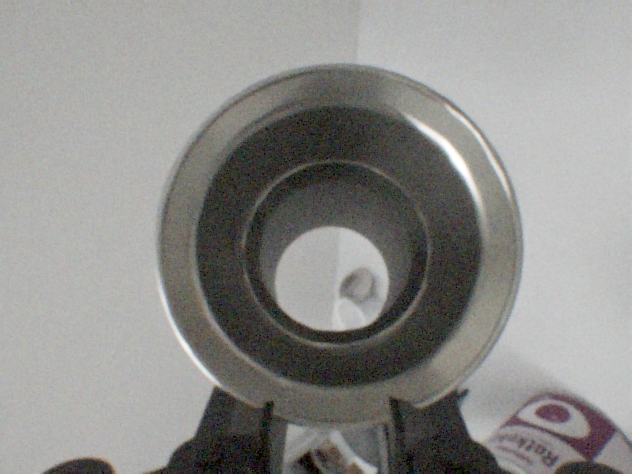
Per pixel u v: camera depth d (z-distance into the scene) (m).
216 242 0.104
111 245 0.609
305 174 0.119
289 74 0.094
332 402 0.090
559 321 0.615
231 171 0.102
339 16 0.678
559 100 0.527
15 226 0.523
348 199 0.158
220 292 0.101
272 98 0.096
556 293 0.605
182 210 0.094
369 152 0.111
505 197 0.092
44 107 0.489
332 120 0.103
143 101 0.553
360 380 0.095
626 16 0.455
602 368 0.590
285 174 0.116
